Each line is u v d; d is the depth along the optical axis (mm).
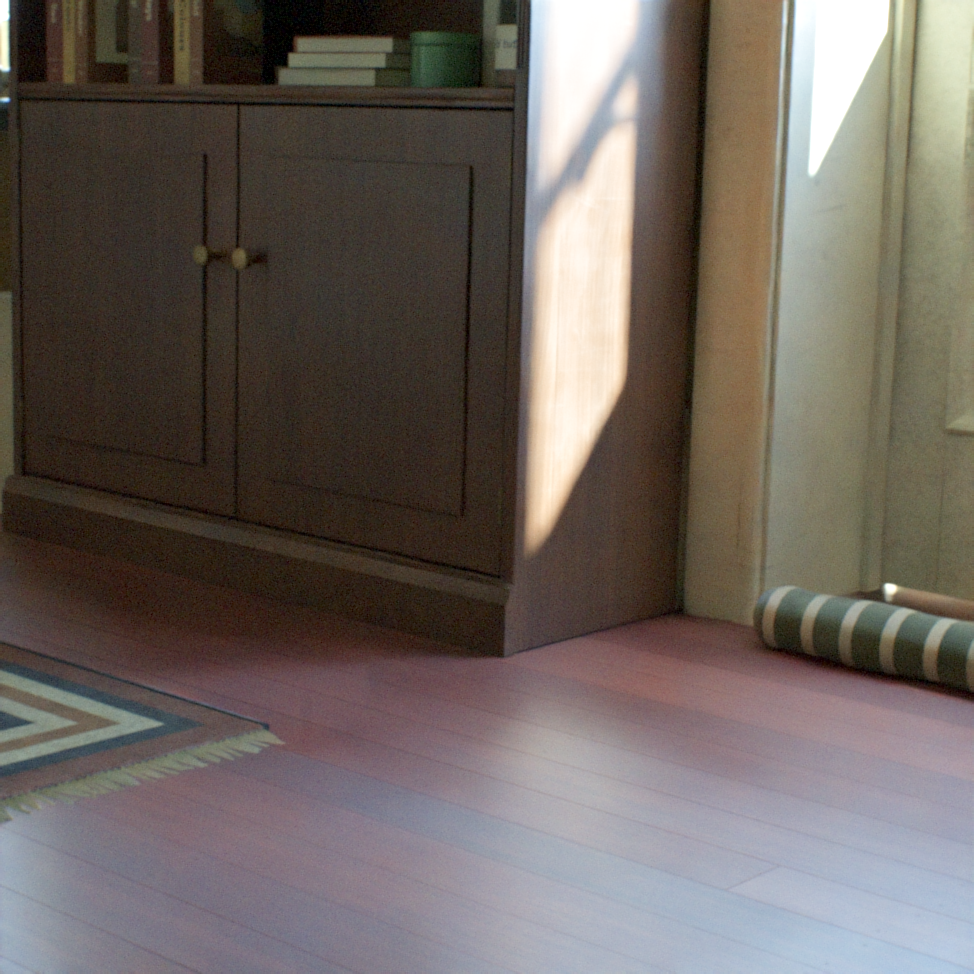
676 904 1519
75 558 2643
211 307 2487
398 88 2240
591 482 2285
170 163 2500
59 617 2331
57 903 1488
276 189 2380
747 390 2347
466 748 1884
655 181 2297
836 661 2218
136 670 2118
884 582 2549
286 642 2248
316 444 2384
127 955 1399
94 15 2625
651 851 1629
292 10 2484
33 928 1441
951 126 2417
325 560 2380
